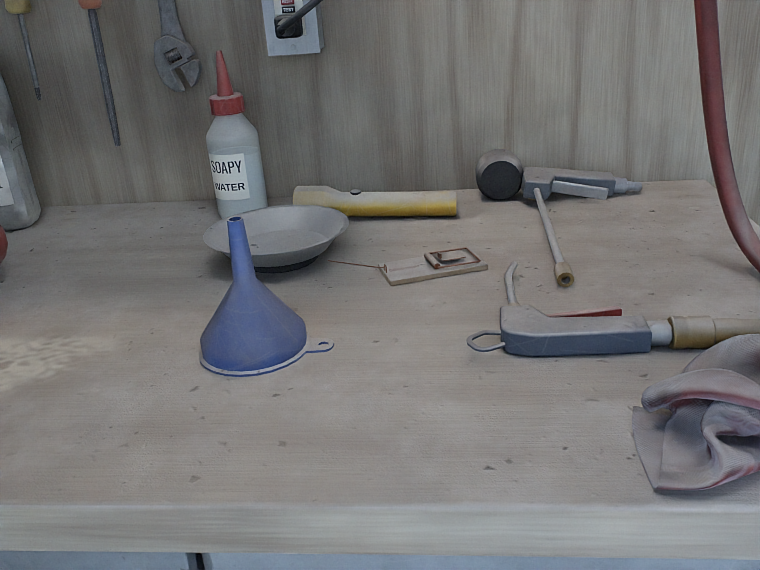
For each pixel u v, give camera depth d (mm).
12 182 880
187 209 939
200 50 898
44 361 582
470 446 444
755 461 390
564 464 422
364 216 864
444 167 933
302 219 796
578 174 860
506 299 629
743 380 399
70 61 918
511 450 438
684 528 389
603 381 500
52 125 955
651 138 895
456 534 404
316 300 655
